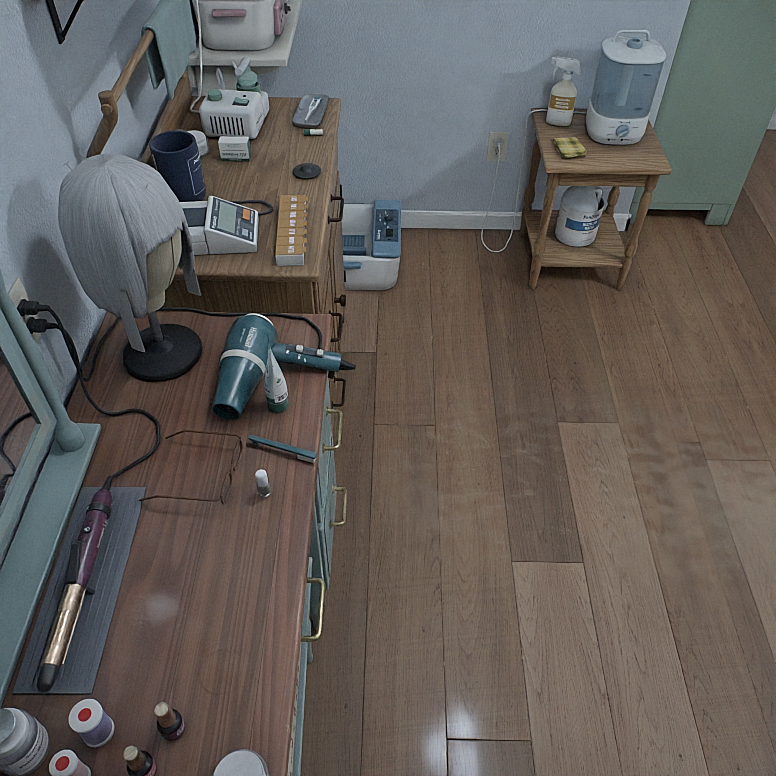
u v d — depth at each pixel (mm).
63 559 1105
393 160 2770
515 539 2005
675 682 1745
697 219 3031
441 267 2807
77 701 968
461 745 1647
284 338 1439
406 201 2901
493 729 1670
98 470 1221
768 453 2210
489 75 2526
